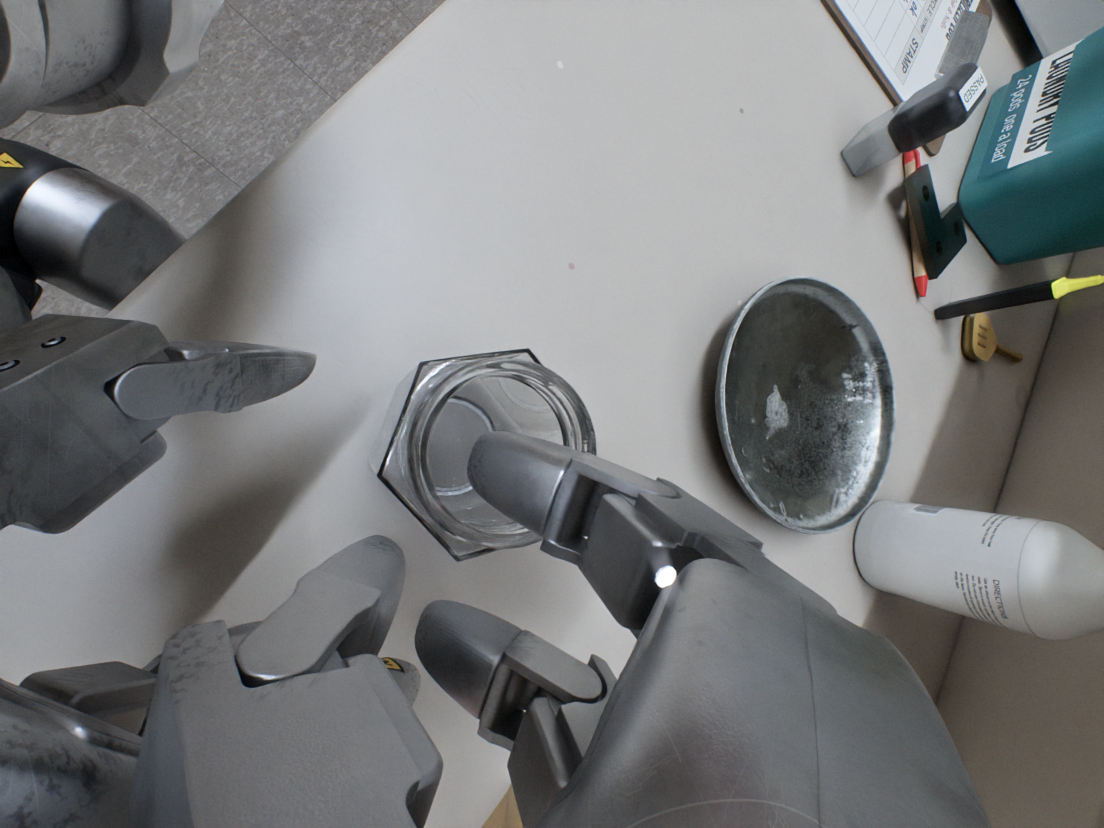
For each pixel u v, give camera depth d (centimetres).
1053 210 40.2
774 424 33.0
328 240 21.7
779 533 32.9
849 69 38.6
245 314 20.2
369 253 22.4
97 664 13.1
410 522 22.6
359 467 21.8
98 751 6.8
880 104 40.2
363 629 8.4
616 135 28.6
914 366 40.6
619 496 10.9
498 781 23.8
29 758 6.0
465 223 24.4
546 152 26.6
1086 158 36.3
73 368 8.0
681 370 29.9
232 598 19.5
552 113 26.9
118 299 38.8
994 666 38.1
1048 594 26.2
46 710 6.8
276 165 21.0
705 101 31.8
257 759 5.1
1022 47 54.0
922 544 31.8
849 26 38.3
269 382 12.0
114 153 89.7
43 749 6.2
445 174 24.1
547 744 10.4
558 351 26.3
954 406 42.9
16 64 7.2
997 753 35.1
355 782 5.2
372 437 22.1
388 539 11.3
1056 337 50.4
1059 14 48.4
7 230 32.0
